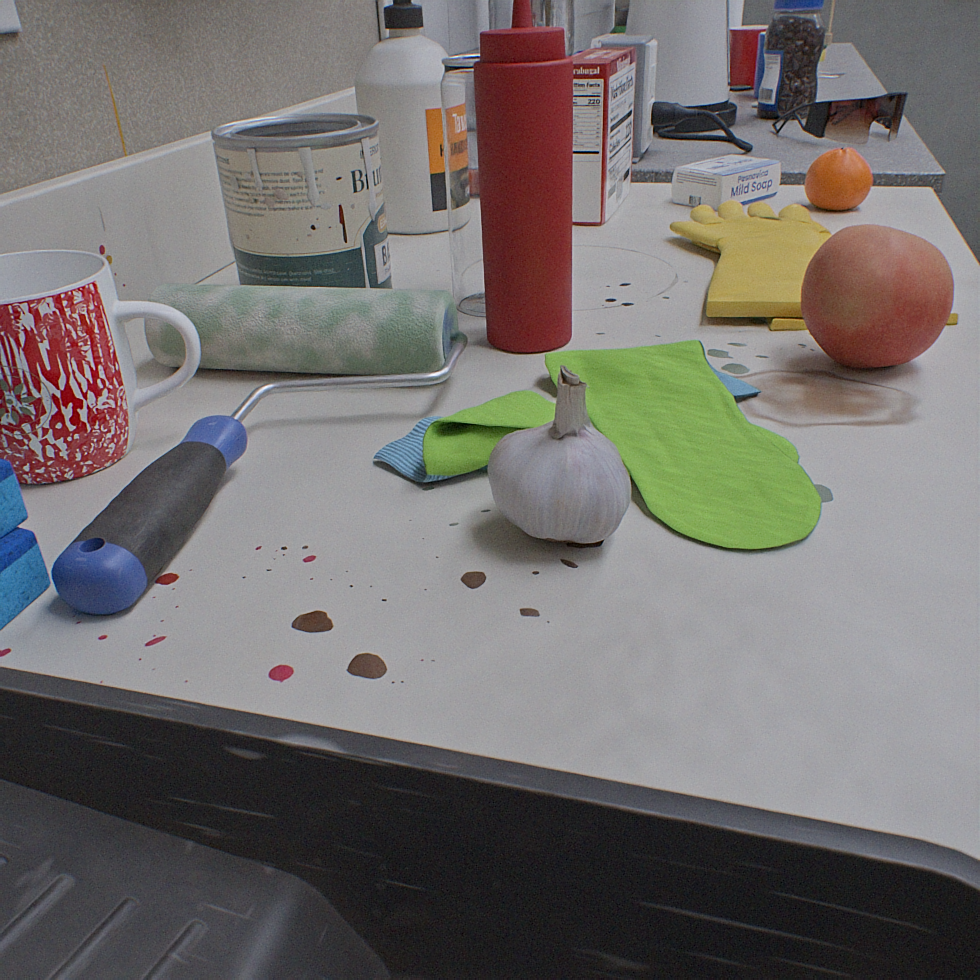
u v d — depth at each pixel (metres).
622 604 0.334
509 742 0.277
